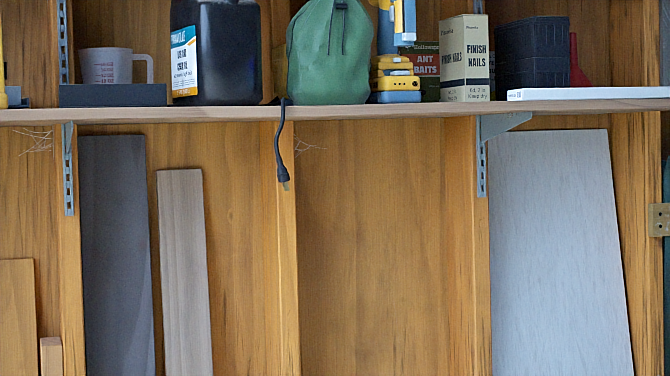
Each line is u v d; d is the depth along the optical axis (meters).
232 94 1.740
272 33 2.001
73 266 1.907
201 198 2.084
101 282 2.015
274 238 2.044
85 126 2.041
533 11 2.309
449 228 2.247
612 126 2.365
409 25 1.826
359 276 2.213
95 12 2.040
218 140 2.117
